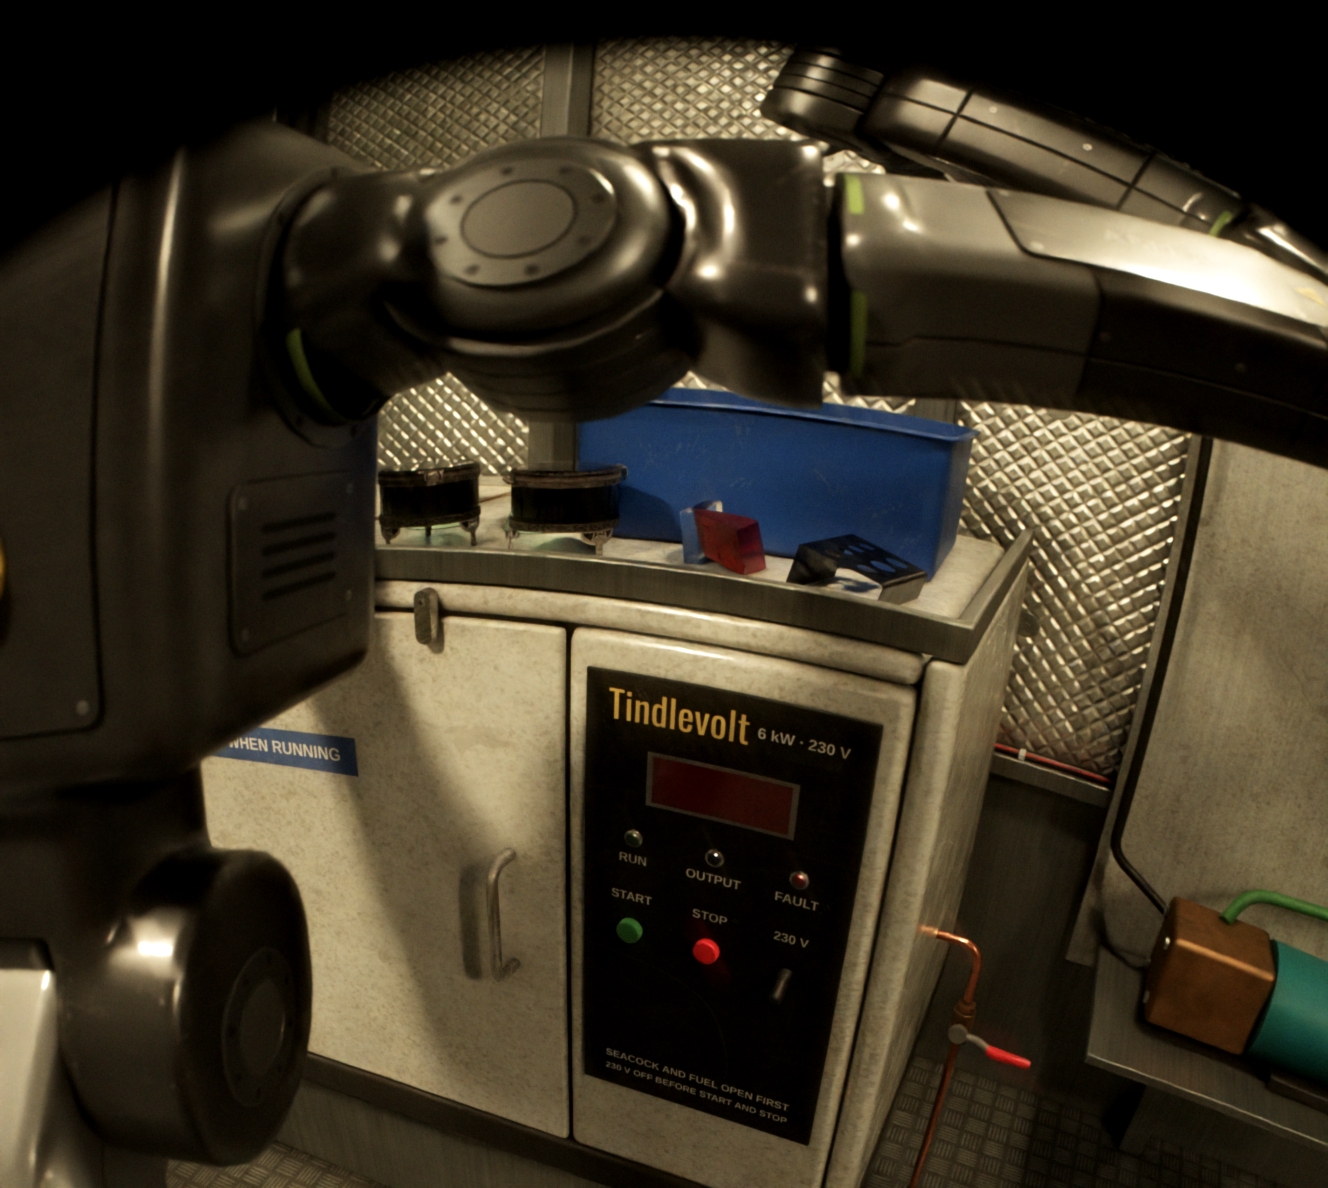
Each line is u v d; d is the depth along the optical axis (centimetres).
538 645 73.4
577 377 24.7
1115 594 102.1
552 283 20.4
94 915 32.3
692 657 69.7
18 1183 34.2
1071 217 18.7
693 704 71.9
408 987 105.6
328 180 19.6
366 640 36.6
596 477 71.0
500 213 19.0
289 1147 144.4
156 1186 42.5
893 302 20.8
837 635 64.8
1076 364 22.4
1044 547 102.0
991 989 149.9
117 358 17.8
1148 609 101.4
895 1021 86.3
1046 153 21.9
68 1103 35.7
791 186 18.4
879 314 21.2
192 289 17.4
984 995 151.1
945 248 18.9
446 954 100.2
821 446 71.4
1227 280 18.1
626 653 71.3
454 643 75.7
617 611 69.1
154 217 14.8
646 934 88.6
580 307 21.0
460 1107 115.7
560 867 87.9
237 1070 38.1
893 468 70.9
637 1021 95.8
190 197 14.9
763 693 69.6
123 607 22.8
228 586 25.6
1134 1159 150.3
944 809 73.8
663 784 77.7
